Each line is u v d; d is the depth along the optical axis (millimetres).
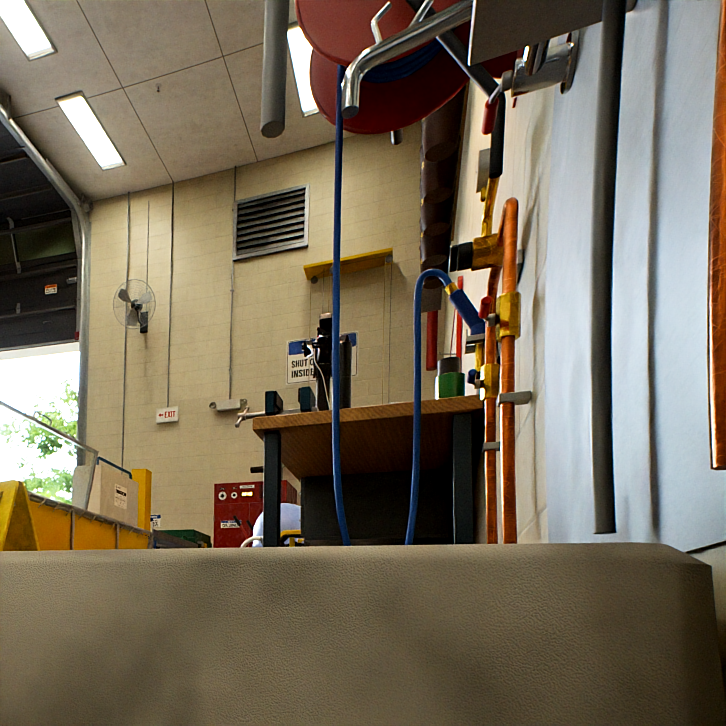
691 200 524
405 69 1666
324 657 469
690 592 409
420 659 448
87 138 9101
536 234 1266
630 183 677
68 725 534
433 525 2810
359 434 2332
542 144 1256
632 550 423
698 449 492
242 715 485
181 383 9509
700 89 525
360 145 8975
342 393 2227
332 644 469
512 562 436
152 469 9525
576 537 866
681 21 578
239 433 9116
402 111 1730
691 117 537
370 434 2331
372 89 1760
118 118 8763
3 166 9358
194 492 9255
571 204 943
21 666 555
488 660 435
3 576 572
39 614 555
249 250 9328
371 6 1571
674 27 593
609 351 623
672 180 566
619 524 679
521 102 1603
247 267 9343
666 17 616
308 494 3005
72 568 549
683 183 542
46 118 8816
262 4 7305
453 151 4134
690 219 523
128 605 527
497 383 1603
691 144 533
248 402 9119
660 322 573
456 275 4944
